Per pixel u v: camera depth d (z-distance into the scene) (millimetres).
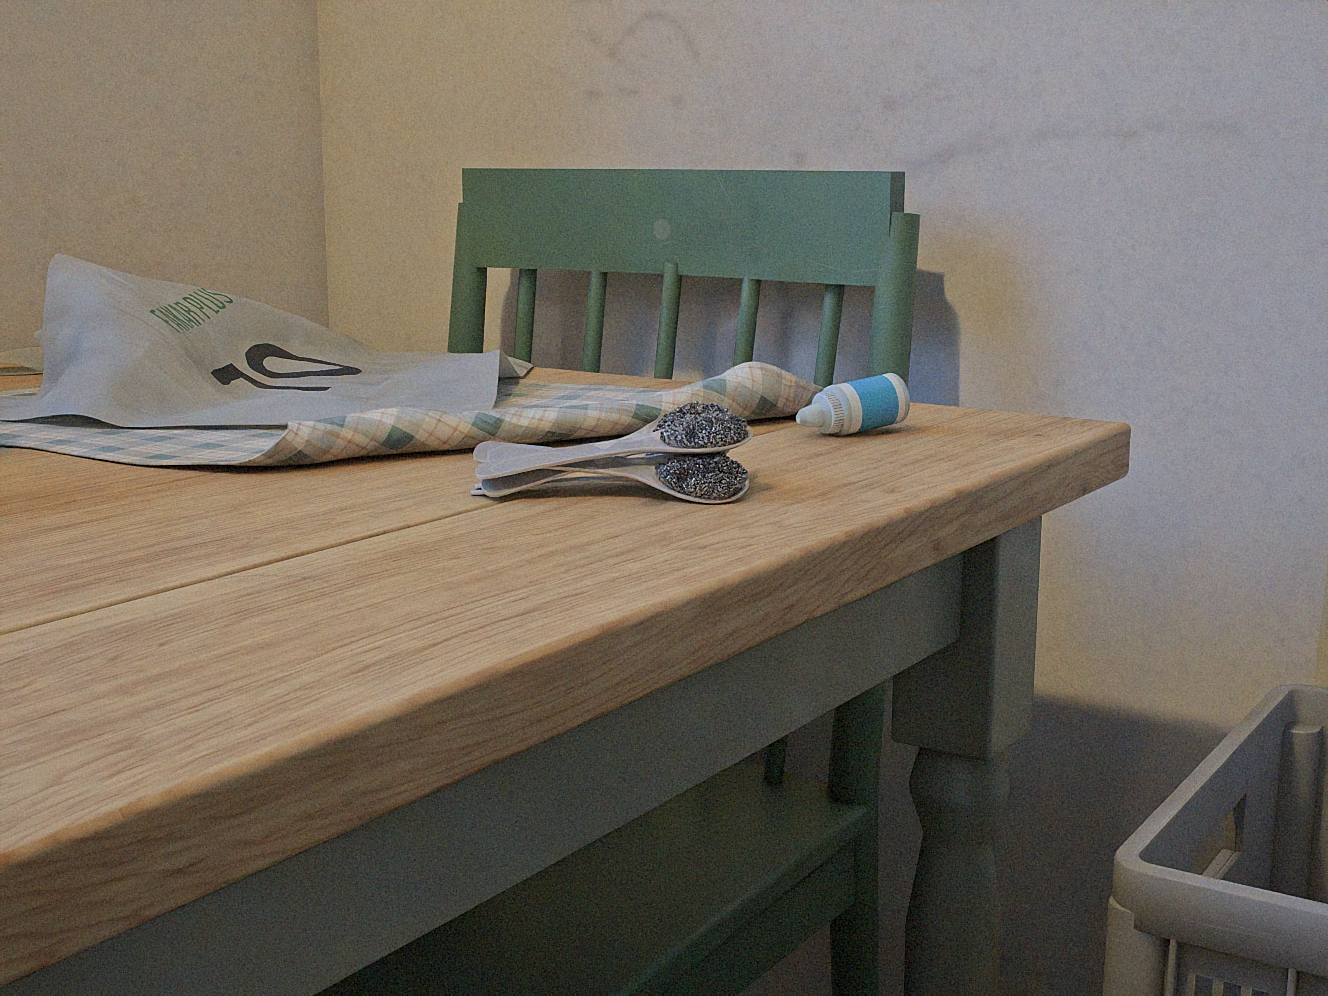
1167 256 1083
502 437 852
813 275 1150
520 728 512
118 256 1329
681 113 1275
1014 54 1118
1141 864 659
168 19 1342
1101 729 1166
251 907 501
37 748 430
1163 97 1067
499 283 1406
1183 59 1056
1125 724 1155
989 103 1134
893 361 1111
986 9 1124
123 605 566
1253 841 838
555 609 562
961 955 960
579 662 534
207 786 411
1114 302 1109
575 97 1329
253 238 1443
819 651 783
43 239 1271
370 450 822
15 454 849
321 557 634
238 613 557
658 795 682
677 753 690
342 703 466
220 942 492
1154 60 1066
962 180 1155
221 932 492
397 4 1418
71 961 448
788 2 1208
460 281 1308
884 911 1294
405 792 472
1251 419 1070
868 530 692
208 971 490
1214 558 1100
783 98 1223
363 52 1449
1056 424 943
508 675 504
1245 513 1083
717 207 1193
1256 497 1077
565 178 1255
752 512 713
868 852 1150
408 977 898
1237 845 820
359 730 454
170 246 1371
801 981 1351
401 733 468
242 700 468
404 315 1473
